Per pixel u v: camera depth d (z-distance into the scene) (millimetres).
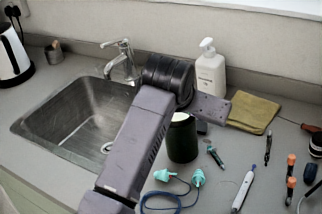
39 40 1513
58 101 1180
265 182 737
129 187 467
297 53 884
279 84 955
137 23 1149
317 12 782
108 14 1199
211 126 918
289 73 935
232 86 1052
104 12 1204
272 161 783
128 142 494
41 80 1273
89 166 858
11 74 1253
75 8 1277
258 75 980
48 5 1358
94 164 862
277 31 882
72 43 1386
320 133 756
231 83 1054
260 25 901
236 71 1017
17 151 952
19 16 1460
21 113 1110
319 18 773
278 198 696
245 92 977
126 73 1145
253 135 864
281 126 874
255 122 878
